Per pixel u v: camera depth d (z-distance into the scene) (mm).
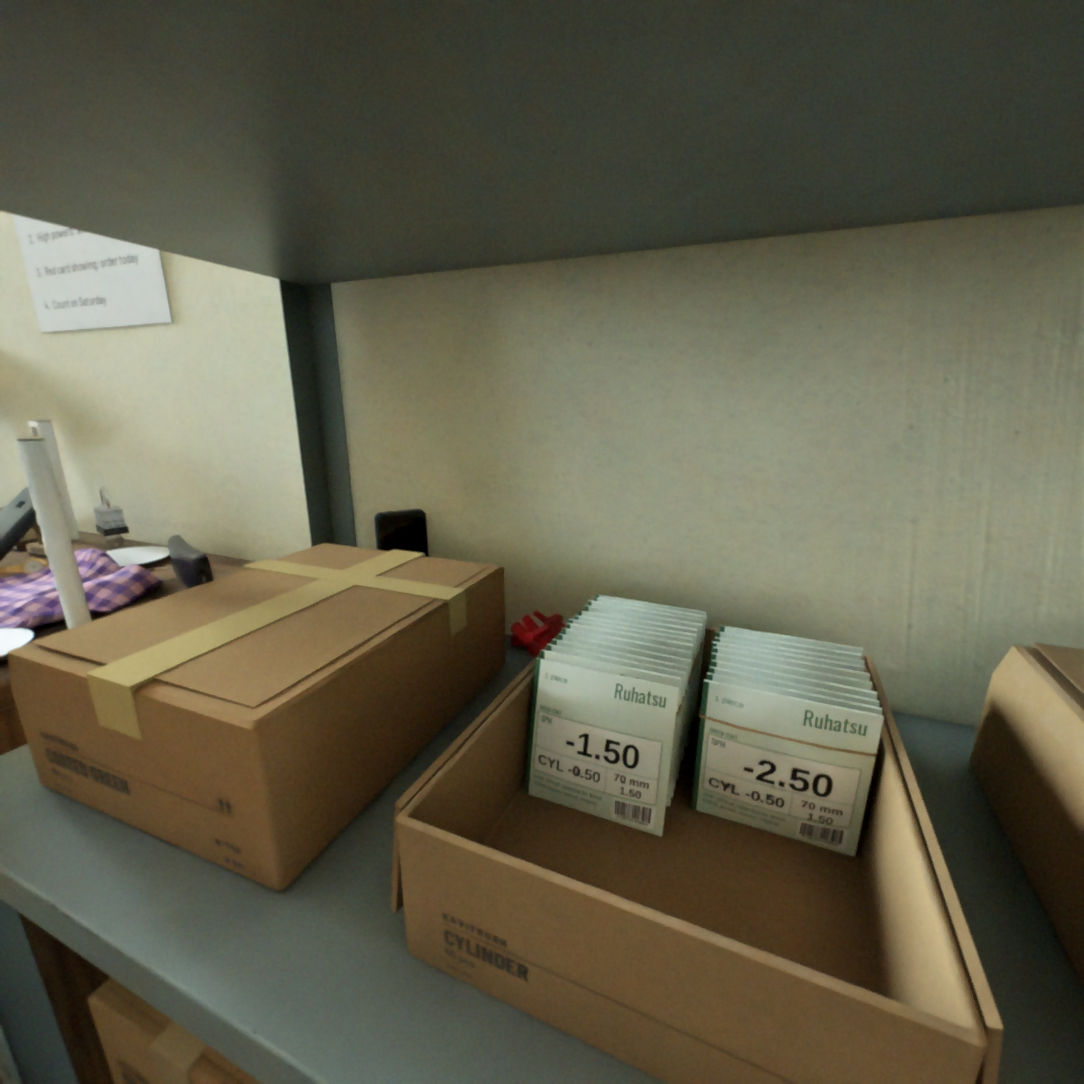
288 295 534
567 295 453
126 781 290
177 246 409
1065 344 336
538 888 192
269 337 597
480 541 553
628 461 468
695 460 445
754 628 461
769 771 283
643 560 486
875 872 252
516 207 322
